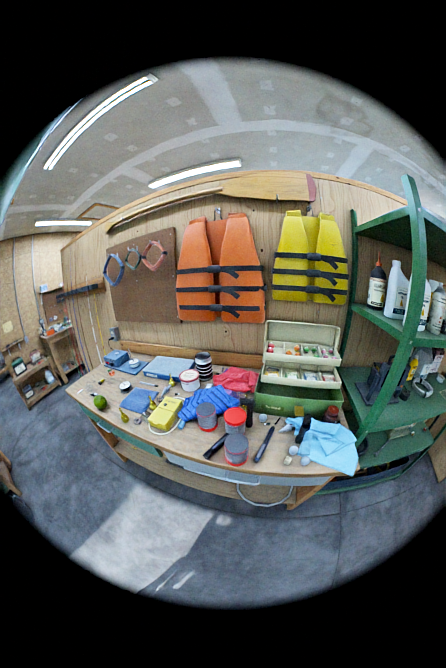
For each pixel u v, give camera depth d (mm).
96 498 592
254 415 630
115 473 895
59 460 743
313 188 525
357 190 468
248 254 658
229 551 416
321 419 525
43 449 733
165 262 847
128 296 996
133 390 758
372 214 496
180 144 831
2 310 847
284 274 671
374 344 737
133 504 675
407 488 368
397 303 412
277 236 691
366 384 636
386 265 572
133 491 787
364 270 627
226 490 744
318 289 647
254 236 717
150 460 912
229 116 510
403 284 379
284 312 820
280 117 467
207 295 770
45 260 1595
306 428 414
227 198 667
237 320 785
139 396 719
